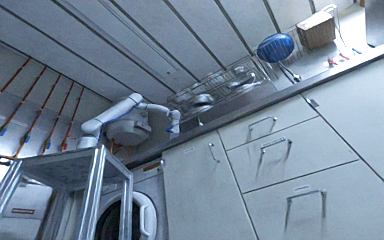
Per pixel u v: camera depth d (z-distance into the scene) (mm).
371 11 1307
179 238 852
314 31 1611
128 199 1023
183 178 1018
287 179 763
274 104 983
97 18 1632
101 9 1584
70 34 1725
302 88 926
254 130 960
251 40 1997
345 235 597
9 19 1582
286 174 774
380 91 767
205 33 1877
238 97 1548
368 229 580
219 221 806
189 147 1115
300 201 701
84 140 1109
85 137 1125
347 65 870
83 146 1079
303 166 759
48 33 1696
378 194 609
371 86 794
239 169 888
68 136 1725
